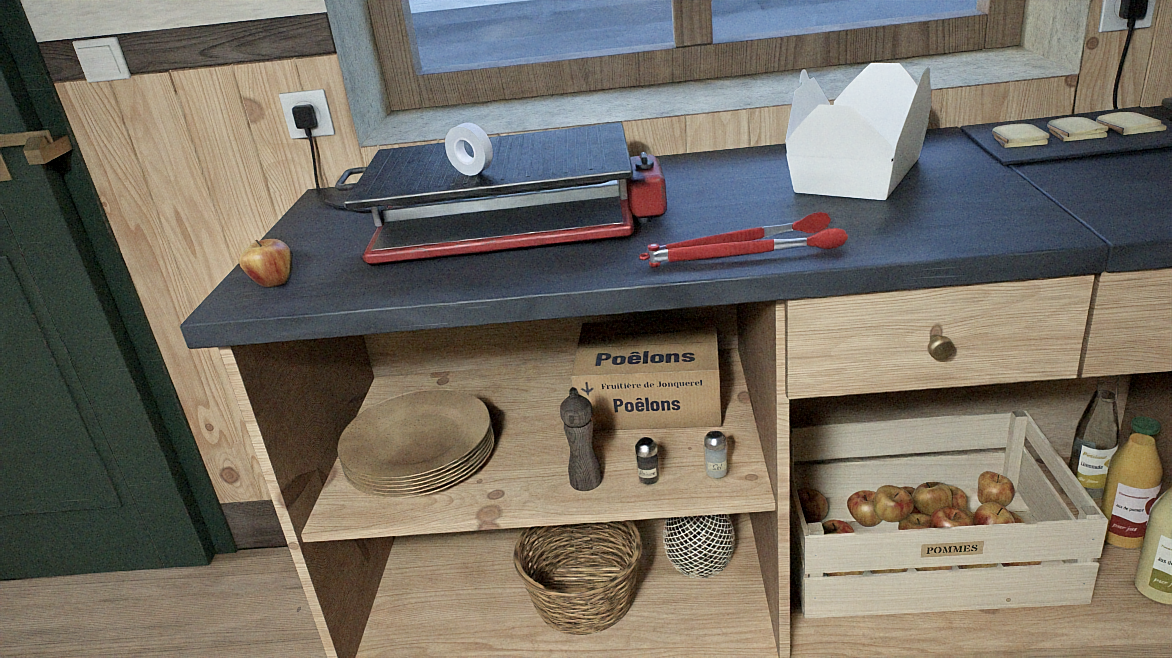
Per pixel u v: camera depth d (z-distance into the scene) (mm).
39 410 1871
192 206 1710
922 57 1781
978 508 1649
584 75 1821
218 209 1711
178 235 1739
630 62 1806
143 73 1592
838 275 1131
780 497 1355
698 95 1710
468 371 1842
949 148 1488
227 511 2073
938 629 1548
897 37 1770
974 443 1796
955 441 1794
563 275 1200
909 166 1401
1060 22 1602
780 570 1426
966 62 1706
